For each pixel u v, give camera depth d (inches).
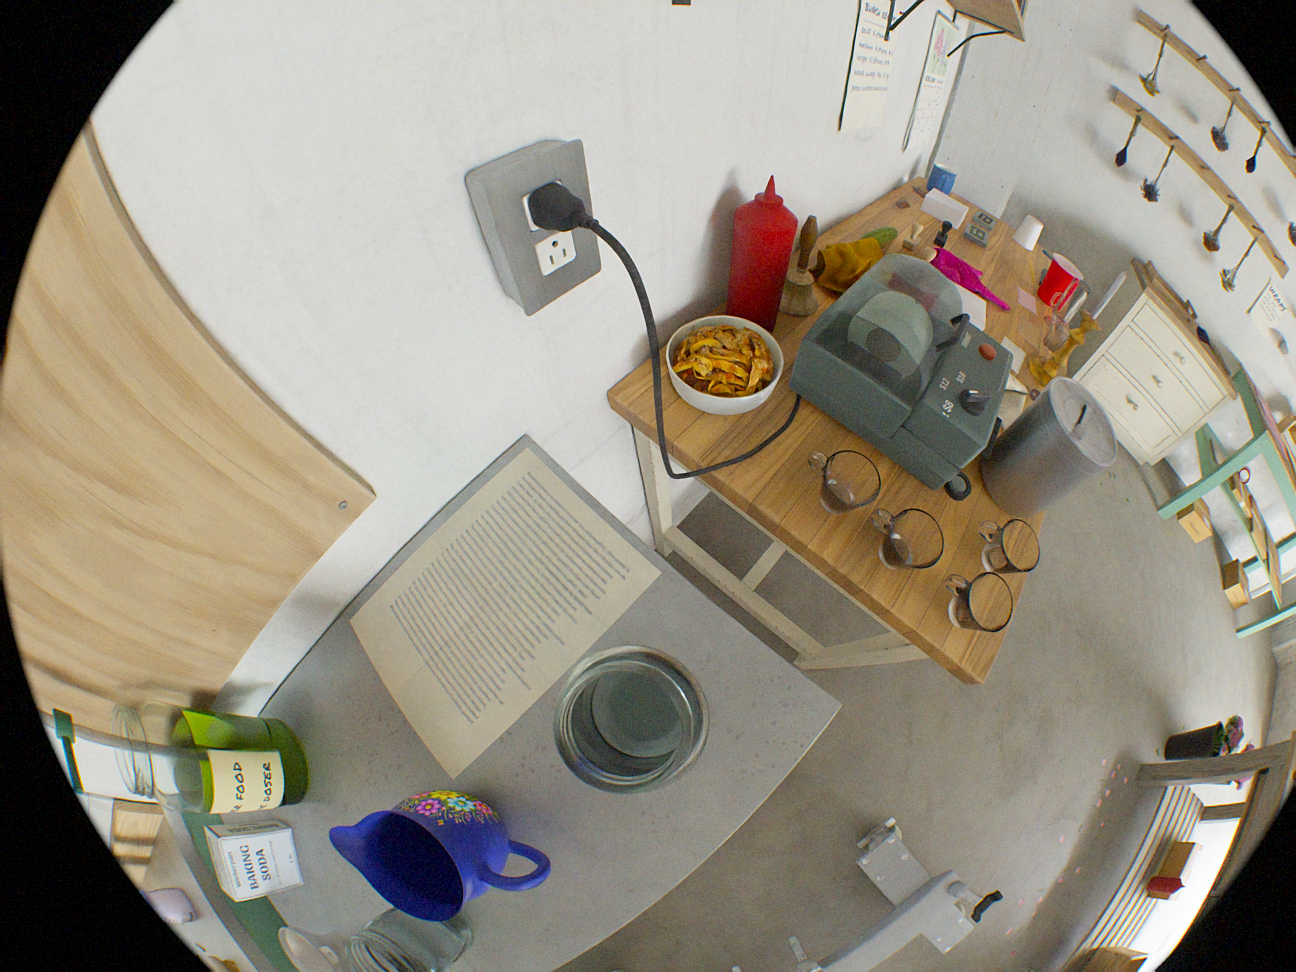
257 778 6.46
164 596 4.89
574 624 13.80
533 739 11.70
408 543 15.12
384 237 7.81
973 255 30.04
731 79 12.17
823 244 28.42
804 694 12.56
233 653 7.92
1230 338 26.40
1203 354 28.94
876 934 19.08
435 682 12.41
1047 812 27.13
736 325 21.19
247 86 2.17
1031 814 27.72
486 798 10.42
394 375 10.70
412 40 4.43
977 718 36.33
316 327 7.62
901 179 36.34
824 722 12.03
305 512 9.37
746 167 17.17
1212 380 29.18
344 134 5.06
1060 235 52.03
